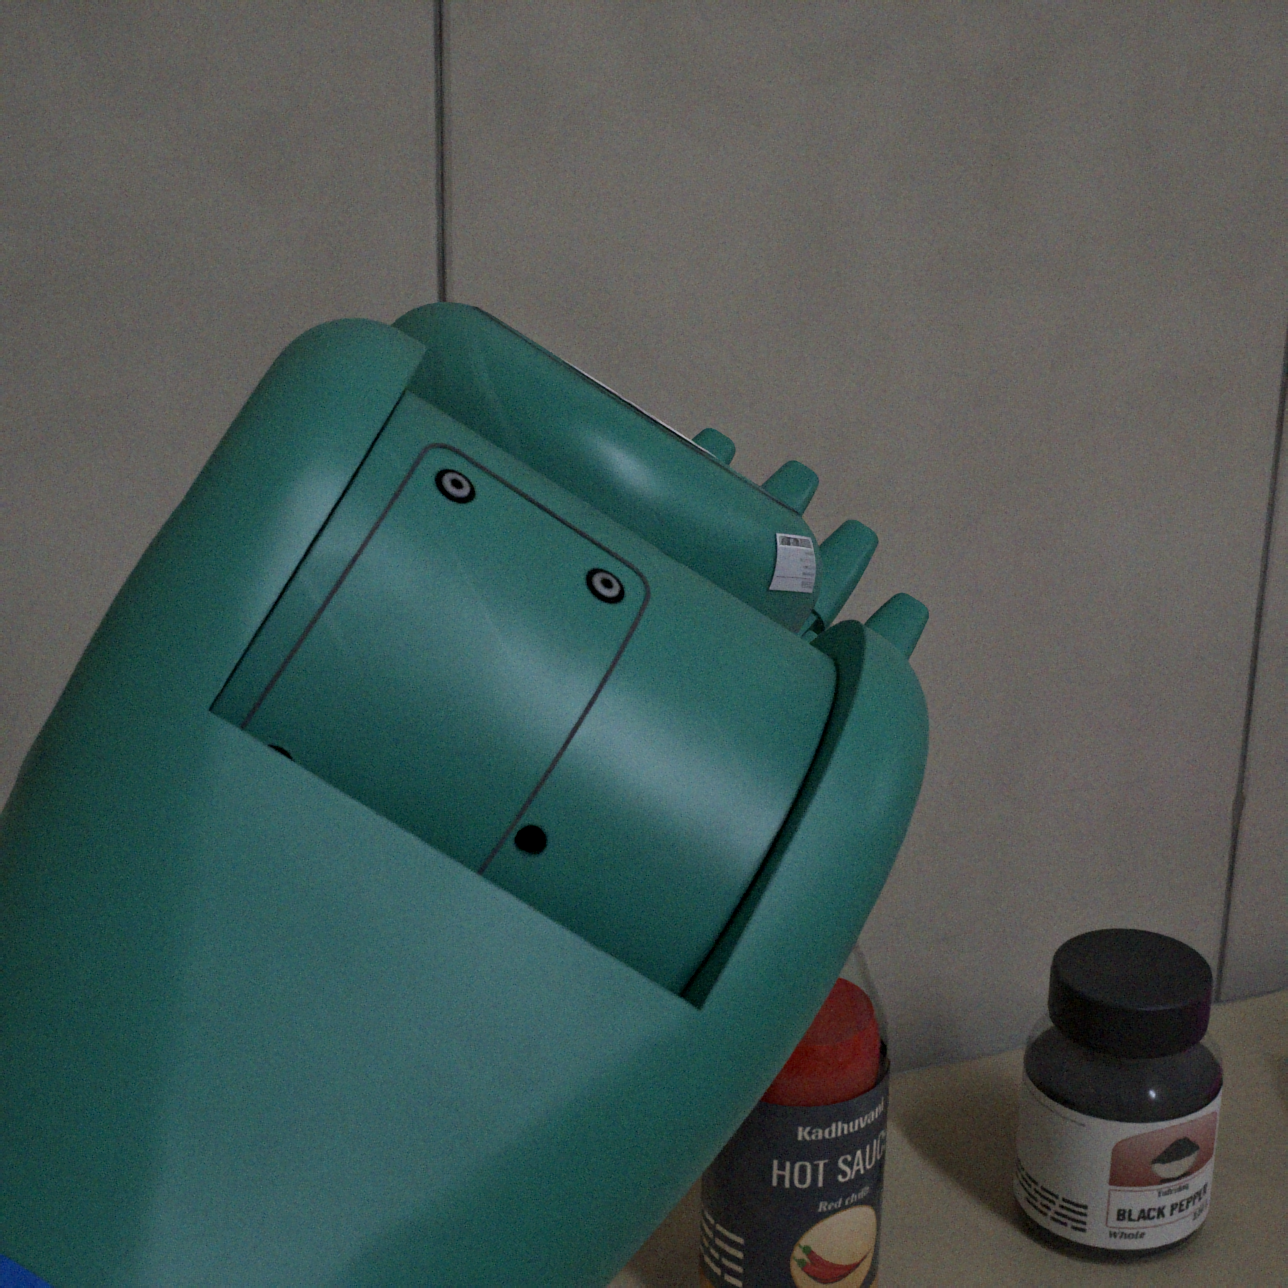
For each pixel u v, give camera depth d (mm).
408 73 848
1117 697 1035
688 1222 960
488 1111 340
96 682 346
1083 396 980
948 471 972
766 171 904
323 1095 335
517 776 356
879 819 363
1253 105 962
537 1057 342
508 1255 341
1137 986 919
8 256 824
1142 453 999
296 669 352
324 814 341
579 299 896
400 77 848
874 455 958
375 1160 335
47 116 813
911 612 677
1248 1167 992
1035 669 1017
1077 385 978
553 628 361
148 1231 327
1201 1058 950
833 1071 856
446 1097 339
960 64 915
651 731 361
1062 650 1018
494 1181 339
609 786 358
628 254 897
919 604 679
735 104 891
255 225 848
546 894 358
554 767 357
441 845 357
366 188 857
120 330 845
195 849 337
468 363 427
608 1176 346
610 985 346
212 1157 331
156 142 828
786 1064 854
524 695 357
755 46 886
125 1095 330
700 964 363
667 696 364
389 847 342
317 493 350
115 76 816
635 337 909
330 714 353
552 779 357
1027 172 939
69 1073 332
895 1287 930
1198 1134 928
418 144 858
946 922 1045
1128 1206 930
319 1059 336
